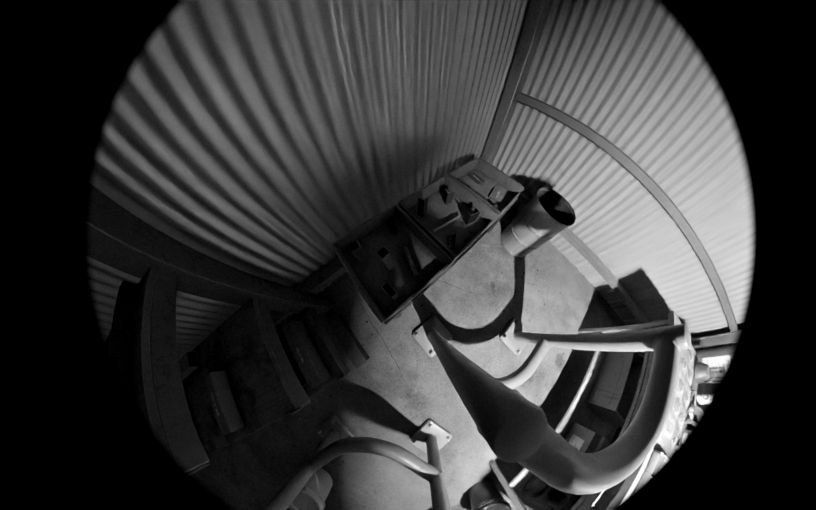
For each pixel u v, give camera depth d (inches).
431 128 29.97
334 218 30.04
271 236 21.23
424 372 34.35
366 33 10.61
